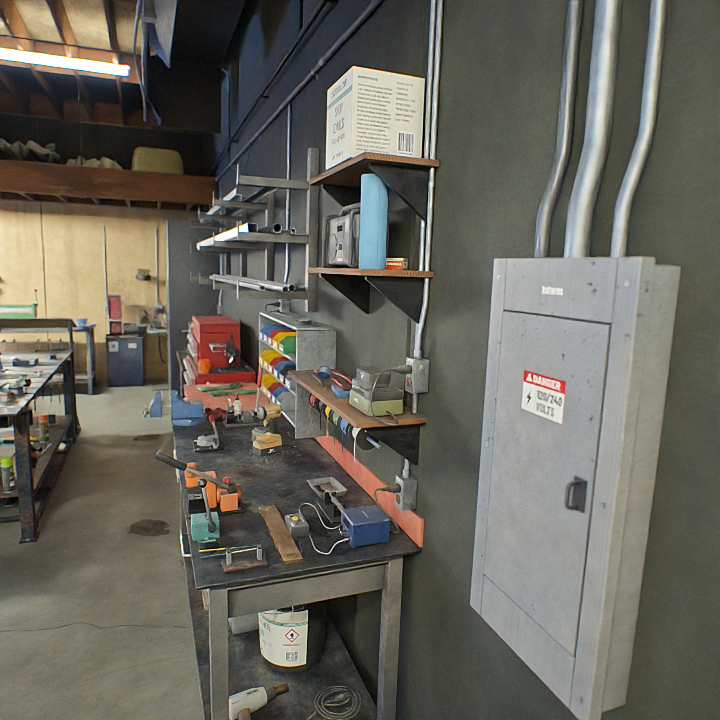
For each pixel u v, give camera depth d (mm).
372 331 2110
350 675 2189
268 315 3045
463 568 1529
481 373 1421
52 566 3198
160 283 8349
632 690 987
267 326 3269
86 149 7710
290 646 2160
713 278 826
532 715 1257
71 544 3458
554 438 1019
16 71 6477
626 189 910
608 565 909
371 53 2046
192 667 2433
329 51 2416
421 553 1769
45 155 5994
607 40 955
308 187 2695
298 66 3017
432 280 1654
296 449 2686
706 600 849
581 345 948
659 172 909
